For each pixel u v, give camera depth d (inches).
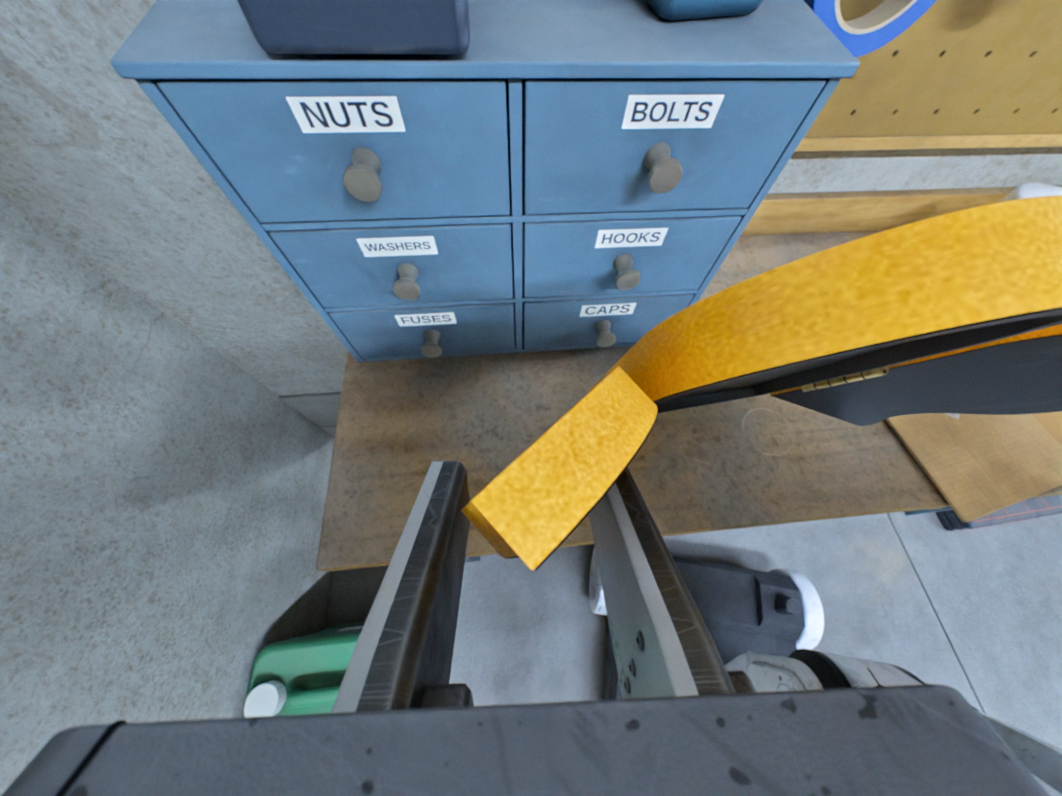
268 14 6.55
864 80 15.13
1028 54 14.87
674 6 8.32
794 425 17.02
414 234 11.33
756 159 10.23
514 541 2.08
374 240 11.36
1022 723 39.92
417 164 9.44
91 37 12.47
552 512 2.16
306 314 25.78
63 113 14.25
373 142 8.88
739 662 27.62
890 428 17.16
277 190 9.69
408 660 1.99
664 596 2.34
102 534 19.79
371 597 42.45
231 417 29.51
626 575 2.72
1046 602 45.24
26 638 16.49
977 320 2.38
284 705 27.40
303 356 30.26
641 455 16.08
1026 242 2.39
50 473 17.77
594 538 3.92
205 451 26.78
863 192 20.86
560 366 17.85
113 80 13.52
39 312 17.79
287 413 36.93
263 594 31.67
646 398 3.28
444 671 2.68
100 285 20.59
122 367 21.44
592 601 39.76
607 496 3.30
